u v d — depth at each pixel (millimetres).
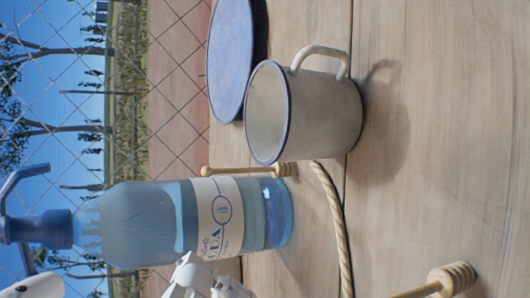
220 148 651
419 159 242
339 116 277
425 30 235
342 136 285
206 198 362
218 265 530
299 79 268
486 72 194
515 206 177
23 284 91
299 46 389
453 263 206
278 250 436
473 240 202
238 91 555
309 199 370
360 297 297
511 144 180
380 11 274
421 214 240
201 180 384
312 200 365
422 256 238
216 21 609
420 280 239
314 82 274
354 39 304
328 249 339
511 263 176
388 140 268
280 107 341
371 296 284
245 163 537
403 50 254
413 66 246
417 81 243
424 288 187
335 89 281
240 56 547
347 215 313
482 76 197
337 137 283
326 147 286
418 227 242
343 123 280
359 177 298
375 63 280
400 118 257
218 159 662
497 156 189
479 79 199
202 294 105
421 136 240
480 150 199
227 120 547
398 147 259
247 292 144
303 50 257
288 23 412
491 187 192
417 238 243
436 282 194
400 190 257
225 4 572
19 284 90
